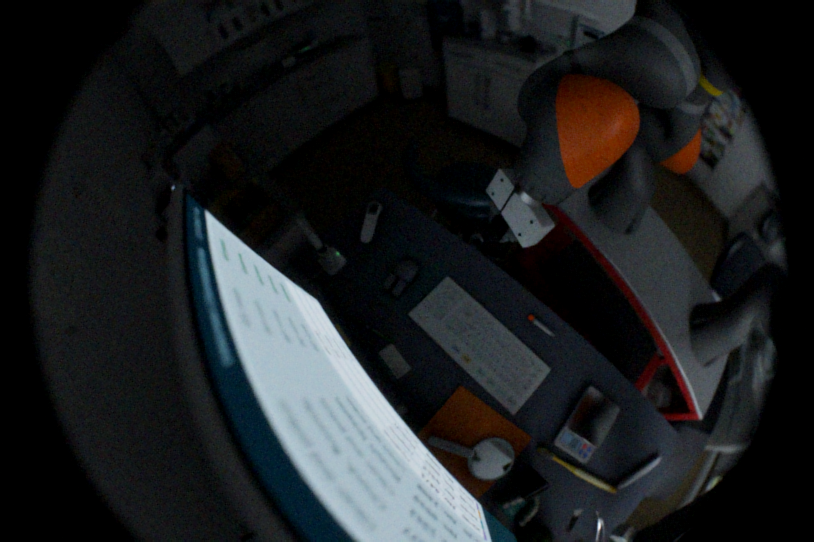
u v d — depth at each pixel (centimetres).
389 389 57.9
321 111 209.3
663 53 8.9
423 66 215.7
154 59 75.2
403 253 72.9
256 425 8.7
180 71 94.8
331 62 175.6
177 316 8.8
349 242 77.9
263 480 6.4
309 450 10.7
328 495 8.6
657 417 38.5
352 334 65.2
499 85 141.8
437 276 68.3
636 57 12.4
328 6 155.9
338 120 237.6
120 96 46.0
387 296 68.1
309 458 10.1
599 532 27.4
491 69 134.4
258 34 136.7
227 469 5.7
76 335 11.6
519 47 113.1
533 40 97.6
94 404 9.8
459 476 45.5
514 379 53.1
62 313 9.6
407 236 75.5
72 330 10.9
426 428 52.0
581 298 99.0
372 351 62.6
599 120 17.6
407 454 22.2
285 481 7.3
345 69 190.9
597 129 18.4
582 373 50.9
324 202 191.3
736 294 25.4
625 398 44.6
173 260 10.6
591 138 19.6
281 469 7.8
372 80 221.0
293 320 24.1
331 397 18.8
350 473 11.8
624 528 18.7
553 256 120.4
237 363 10.8
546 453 43.7
